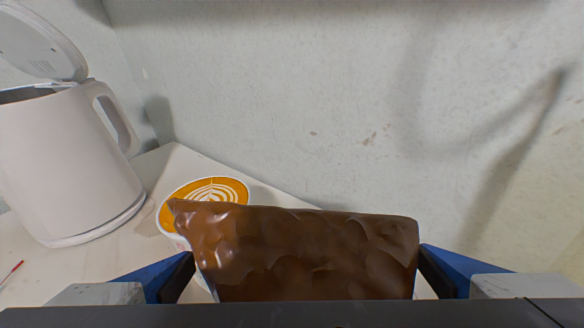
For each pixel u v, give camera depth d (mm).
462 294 72
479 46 185
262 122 382
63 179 293
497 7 170
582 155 178
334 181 344
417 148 249
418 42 207
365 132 278
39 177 280
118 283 72
